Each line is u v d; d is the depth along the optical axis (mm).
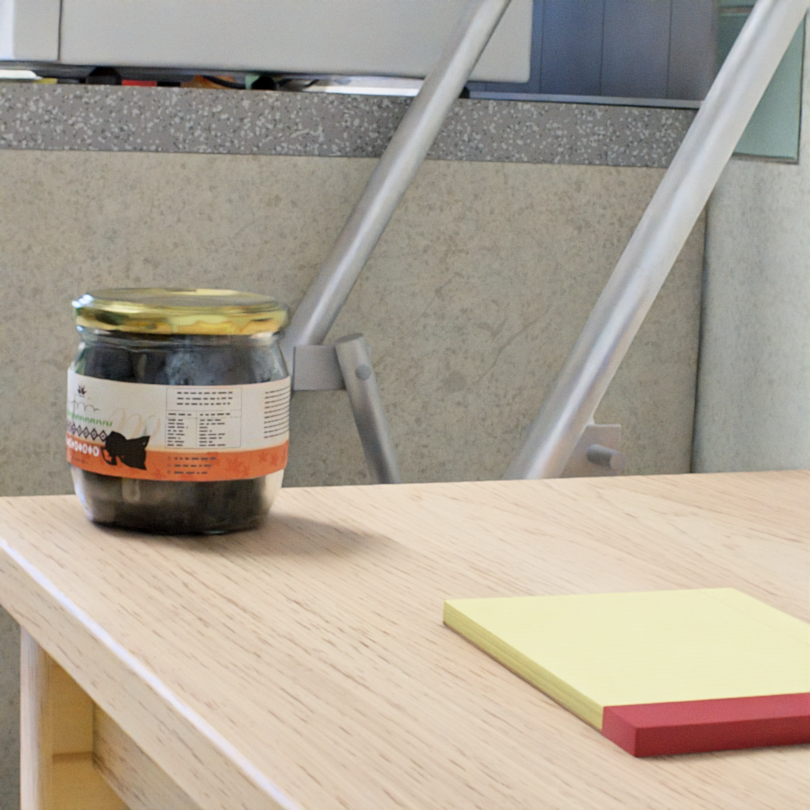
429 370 1423
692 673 619
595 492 951
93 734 830
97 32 1322
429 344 1421
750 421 1448
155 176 1329
